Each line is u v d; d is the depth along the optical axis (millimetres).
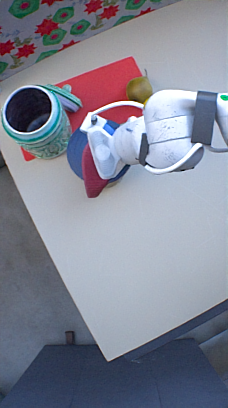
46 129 764
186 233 943
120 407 1031
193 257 935
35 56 969
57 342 1780
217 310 920
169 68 1001
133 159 530
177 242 941
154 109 393
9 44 851
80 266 935
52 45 959
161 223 947
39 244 1844
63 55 1009
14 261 1834
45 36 900
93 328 914
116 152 556
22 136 761
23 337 1784
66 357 1560
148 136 415
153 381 1237
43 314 1799
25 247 1843
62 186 961
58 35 926
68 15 858
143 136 449
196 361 1413
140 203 954
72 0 804
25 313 1800
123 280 929
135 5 953
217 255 936
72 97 873
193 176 962
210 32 1017
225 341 1769
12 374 1757
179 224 946
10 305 1805
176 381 1218
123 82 992
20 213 1865
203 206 952
